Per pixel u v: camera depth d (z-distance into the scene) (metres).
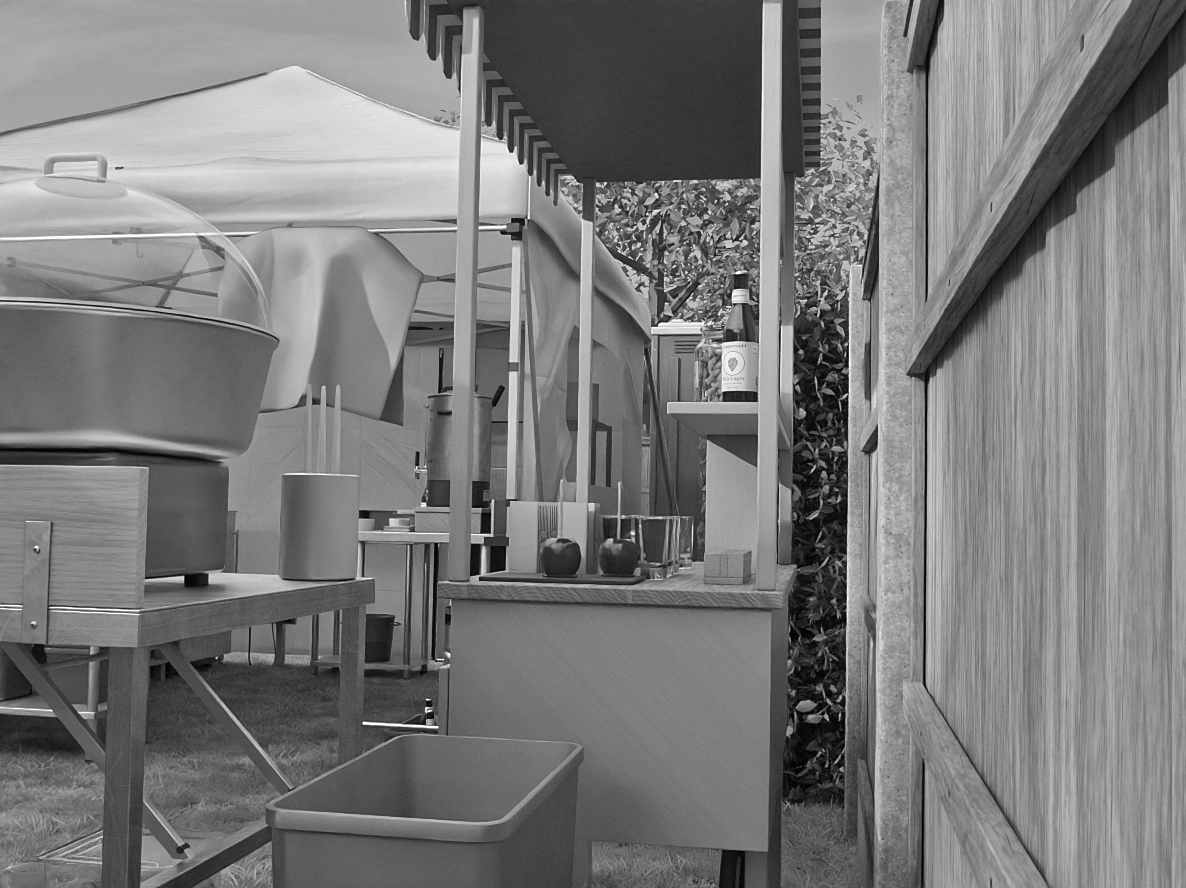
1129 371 0.607
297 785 4.139
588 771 2.086
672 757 2.063
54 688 1.541
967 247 1.042
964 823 1.017
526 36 2.334
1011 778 0.966
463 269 2.167
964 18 1.322
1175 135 0.527
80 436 1.486
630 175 3.286
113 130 5.389
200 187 4.436
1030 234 0.902
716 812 2.045
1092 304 0.696
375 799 1.723
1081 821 0.700
